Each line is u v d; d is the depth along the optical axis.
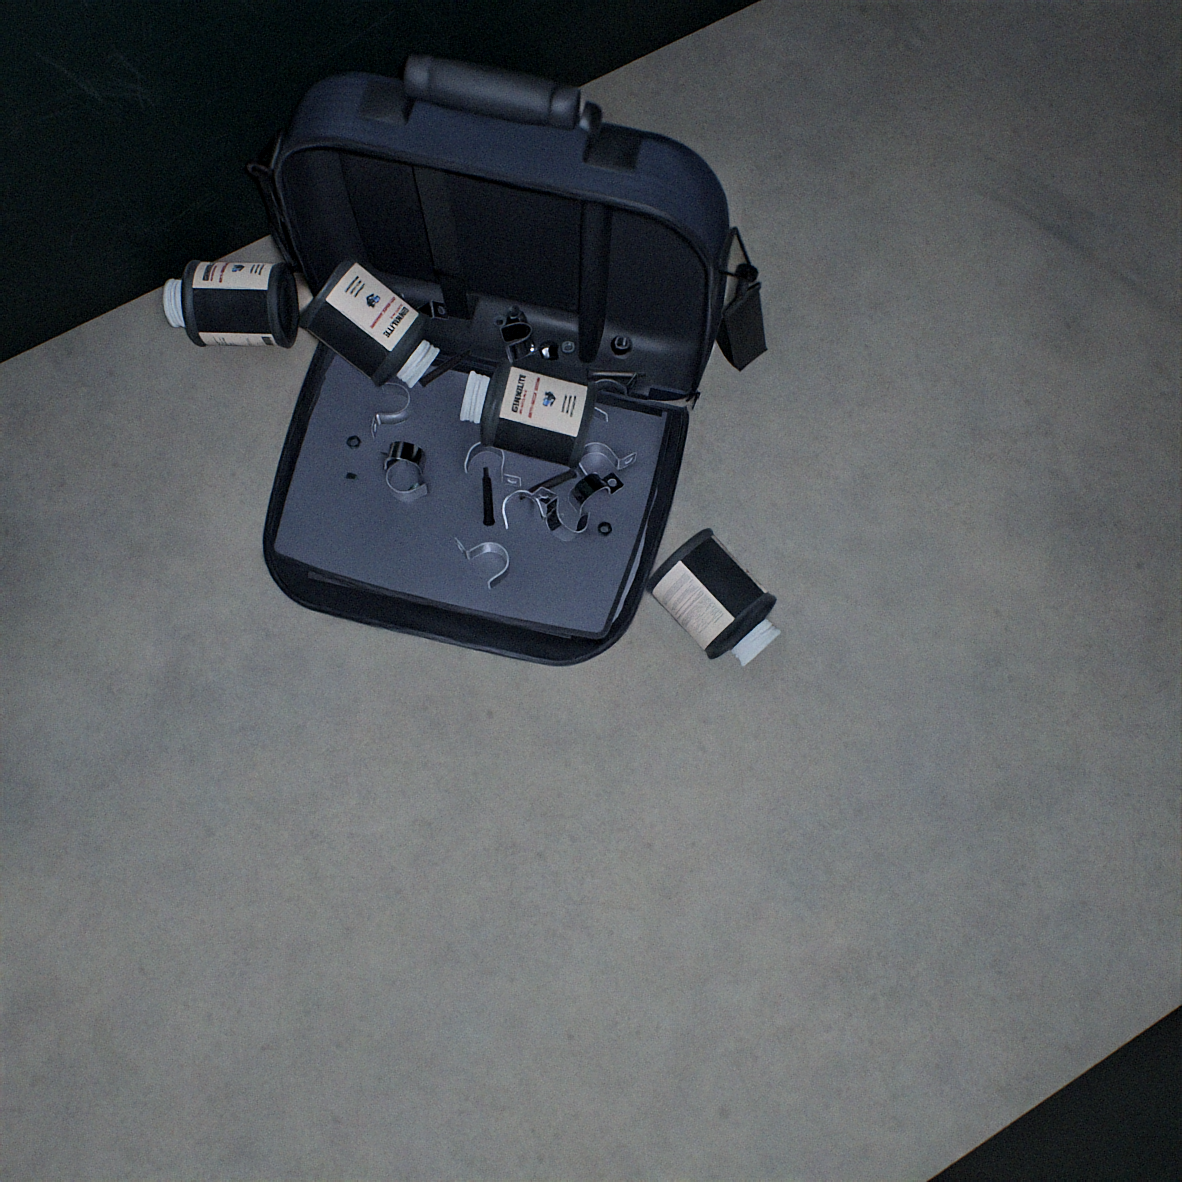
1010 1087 0.962
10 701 1.037
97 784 1.018
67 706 1.037
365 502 1.043
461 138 0.817
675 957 0.986
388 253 1.092
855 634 1.071
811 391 1.141
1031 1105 0.958
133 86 0.917
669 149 0.822
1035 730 1.049
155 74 0.918
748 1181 0.938
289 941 0.983
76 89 0.890
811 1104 0.955
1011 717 1.052
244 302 1.065
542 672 1.055
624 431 1.091
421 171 0.883
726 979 0.982
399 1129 0.943
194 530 1.087
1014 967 0.989
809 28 1.266
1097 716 1.053
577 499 1.033
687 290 1.042
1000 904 1.004
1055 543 1.101
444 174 0.880
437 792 1.022
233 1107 0.946
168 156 1.005
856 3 1.277
